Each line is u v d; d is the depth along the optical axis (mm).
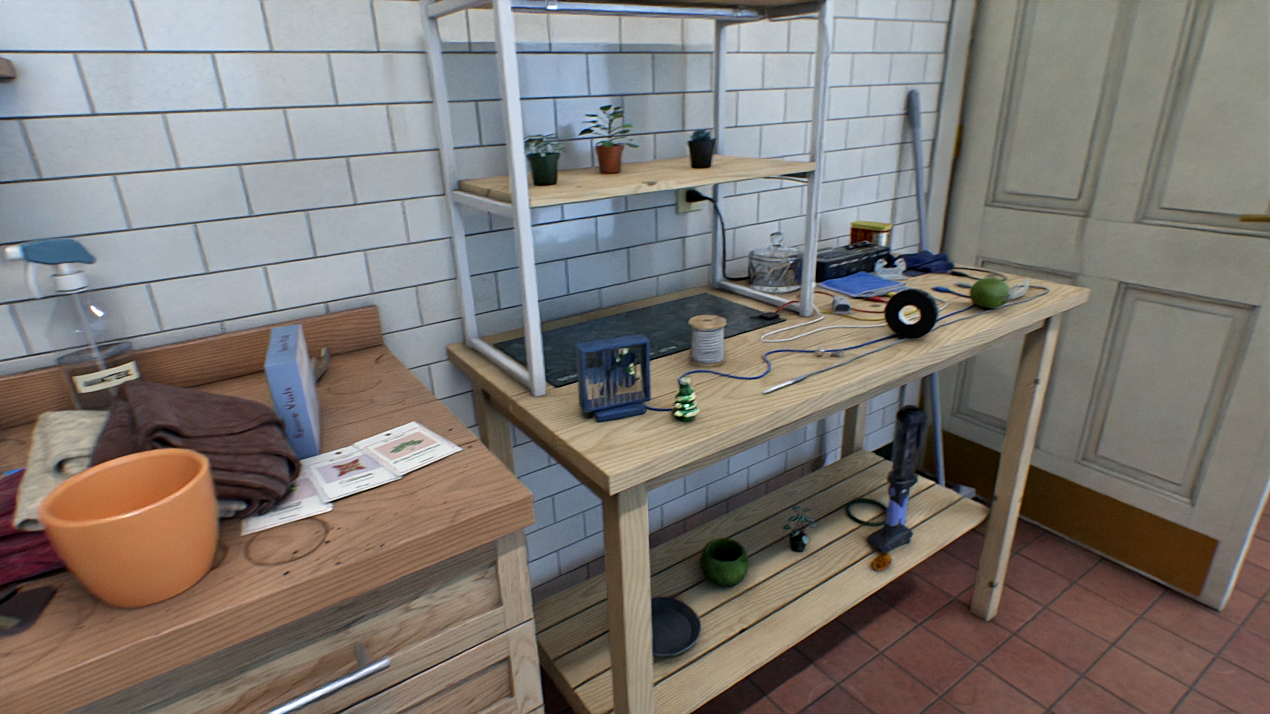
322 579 607
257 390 995
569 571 1600
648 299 1431
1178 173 1571
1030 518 2066
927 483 1772
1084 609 1737
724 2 1071
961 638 1660
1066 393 1890
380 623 686
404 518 678
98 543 523
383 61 1051
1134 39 1573
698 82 1400
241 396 976
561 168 1279
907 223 1962
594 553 1628
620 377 906
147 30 881
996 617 1721
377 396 960
